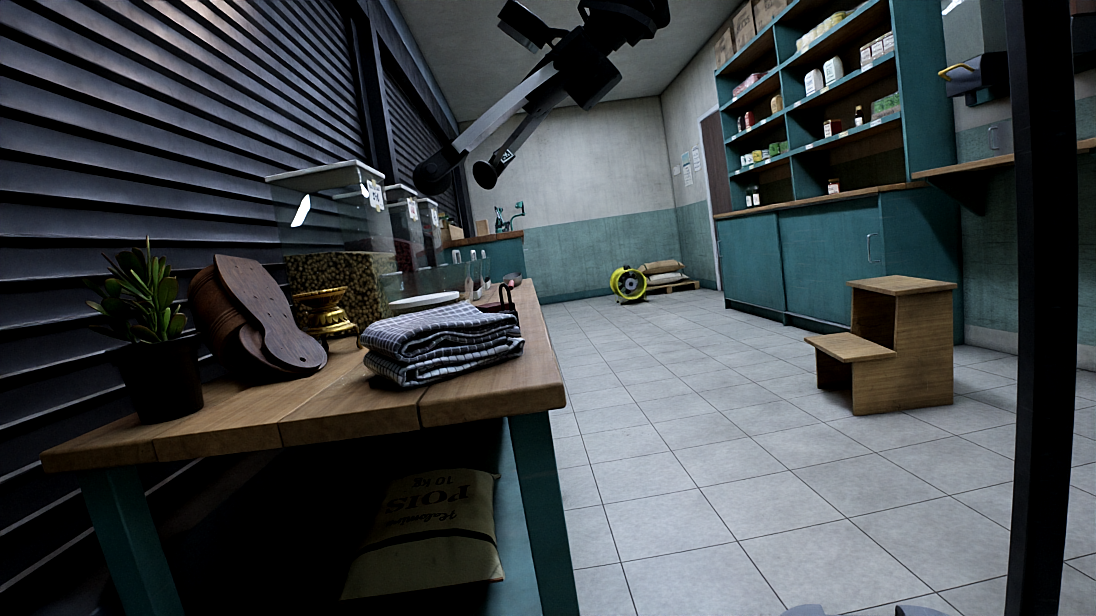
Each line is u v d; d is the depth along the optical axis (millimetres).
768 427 1842
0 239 611
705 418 2043
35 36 689
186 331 978
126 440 516
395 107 3407
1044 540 471
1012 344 2114
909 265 2326
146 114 928
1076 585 839
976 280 2264
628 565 1182
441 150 487
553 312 6131
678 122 6209
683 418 2085
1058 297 432
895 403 1760
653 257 7048
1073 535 965
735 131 4321
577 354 3628
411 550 901
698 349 3217
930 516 1136
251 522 934
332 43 2189
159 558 588
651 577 1122
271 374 814
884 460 1440
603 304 6176
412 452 1675
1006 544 986
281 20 1657
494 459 1523
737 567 1101
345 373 729
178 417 587
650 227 6988
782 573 1051
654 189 6917
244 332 748
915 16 2154
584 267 7046
